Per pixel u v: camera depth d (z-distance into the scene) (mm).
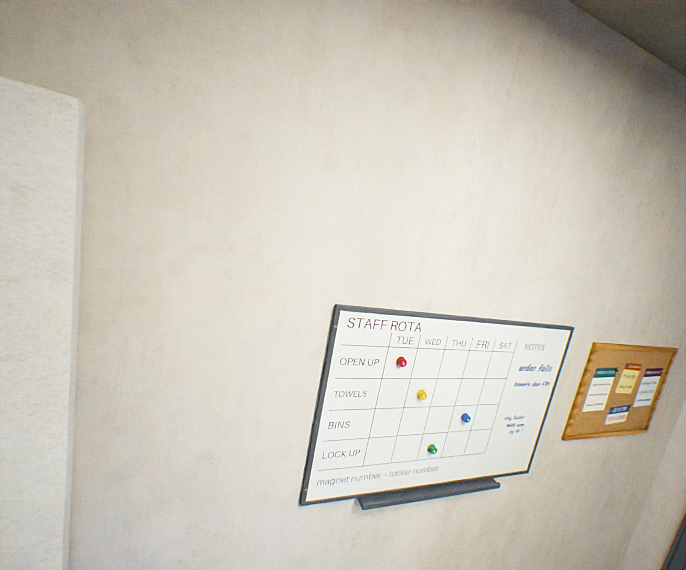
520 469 1399
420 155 930
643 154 1238
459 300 1096
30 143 482
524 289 1187
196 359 848
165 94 698
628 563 1948
